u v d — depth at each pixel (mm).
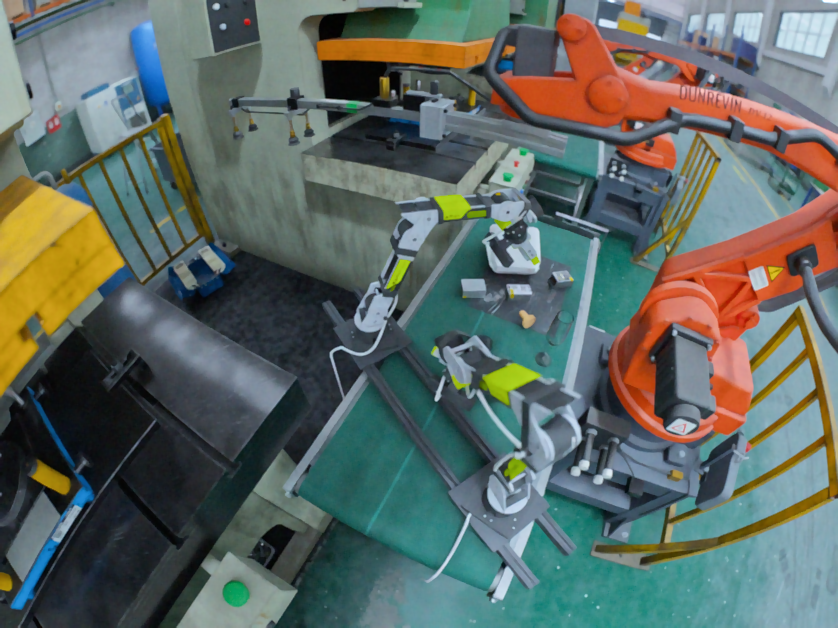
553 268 1395
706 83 1635
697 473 973
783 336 890
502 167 1849
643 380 888
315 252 2332
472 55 1164
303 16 1178
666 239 2425
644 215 2771
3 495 359
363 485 843
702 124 426
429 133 748
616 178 2469
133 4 4097
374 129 1733
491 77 566
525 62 545
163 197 2247
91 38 3767
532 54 527
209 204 2544
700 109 429
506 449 905
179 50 1535
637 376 890
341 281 2425
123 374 713
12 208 370
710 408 600
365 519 786
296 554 1285
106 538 490
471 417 972
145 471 607
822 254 466
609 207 2974
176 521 547
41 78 3262
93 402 673
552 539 726
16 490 388
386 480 853
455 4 1098
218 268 2405
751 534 660
